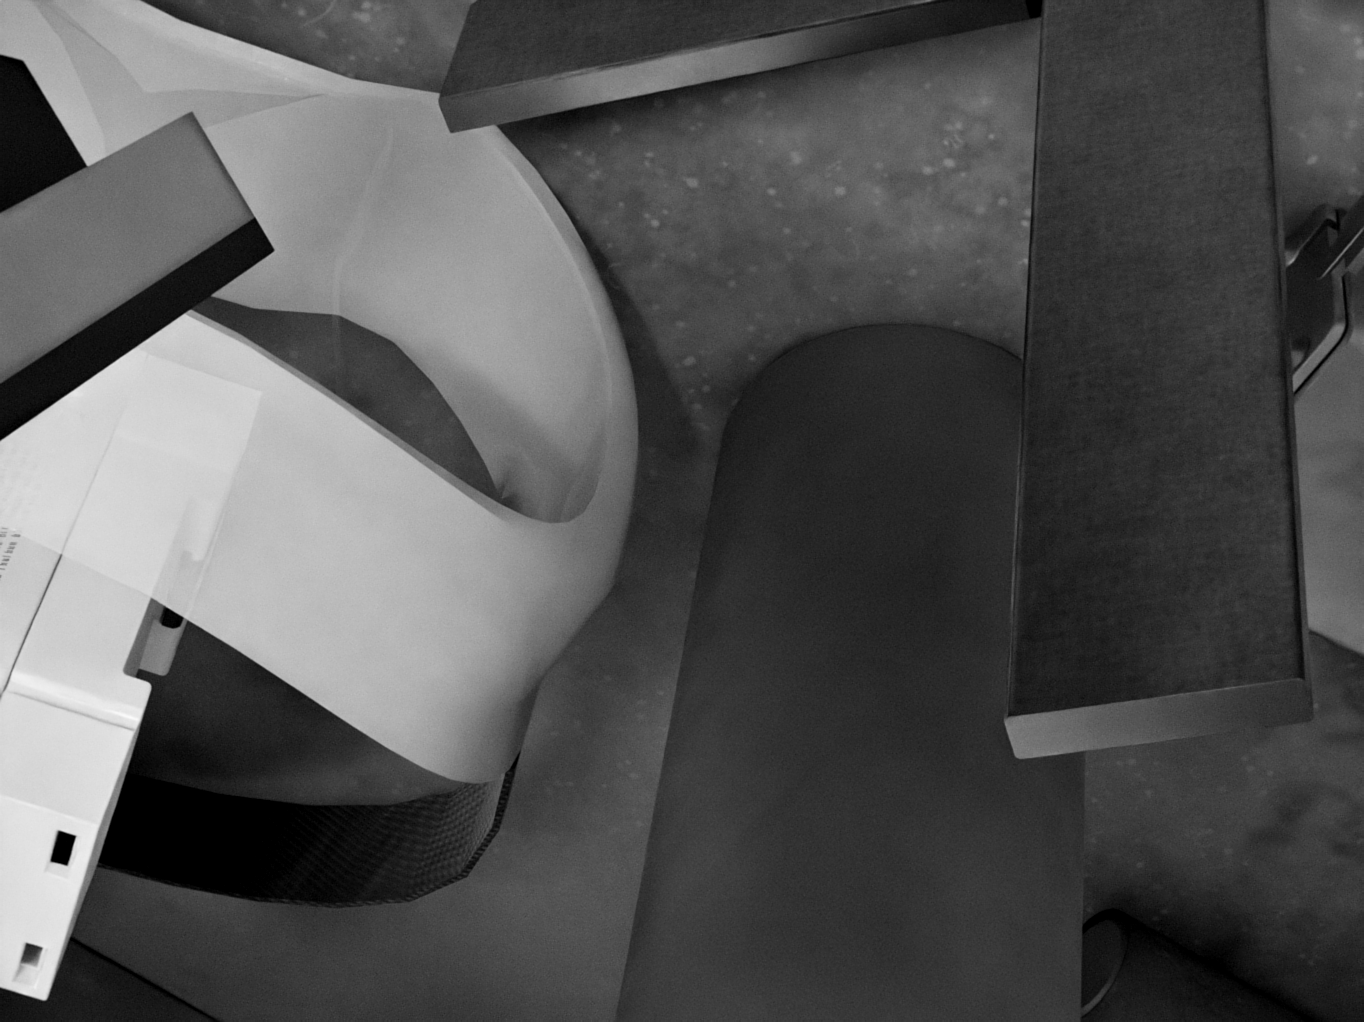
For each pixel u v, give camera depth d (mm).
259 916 505
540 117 396
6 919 377
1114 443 275
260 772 483
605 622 453
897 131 391
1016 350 412
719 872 335
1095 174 311
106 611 390
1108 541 265
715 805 345
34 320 105
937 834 335
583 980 506
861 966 318
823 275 407
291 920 505
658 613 451
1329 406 376
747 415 411
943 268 404
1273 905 475
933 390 398
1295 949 481
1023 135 390
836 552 372
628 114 394
